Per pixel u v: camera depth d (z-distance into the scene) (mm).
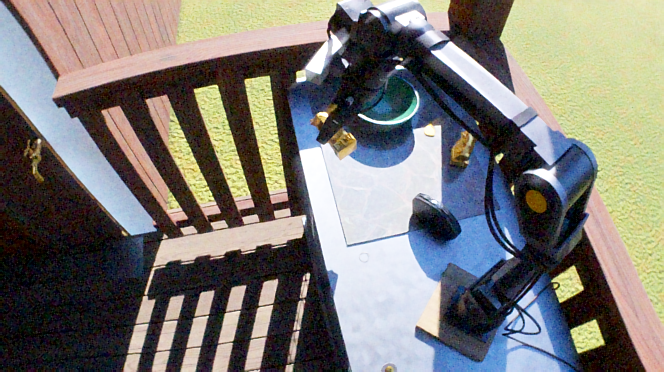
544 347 650
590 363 635
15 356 1248
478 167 870
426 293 713
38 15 722
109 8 1195
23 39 702
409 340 664
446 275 720
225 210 1446
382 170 855
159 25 1950
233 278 1527
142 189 1201
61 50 835
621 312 550
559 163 337
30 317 1342
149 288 1477
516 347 653
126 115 914
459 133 922
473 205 815
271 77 948
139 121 947
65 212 1326
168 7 2201
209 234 1627
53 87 845
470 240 775
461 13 912
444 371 632
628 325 536
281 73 945
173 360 1326
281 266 1566
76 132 1007
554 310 691
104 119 910
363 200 813
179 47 869
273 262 1573
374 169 856
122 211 1428
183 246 1590
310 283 1532
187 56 850
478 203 818
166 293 1473
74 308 1391
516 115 359
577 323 680
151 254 1560
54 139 997
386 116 931
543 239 360
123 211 1429
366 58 511
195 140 1073
